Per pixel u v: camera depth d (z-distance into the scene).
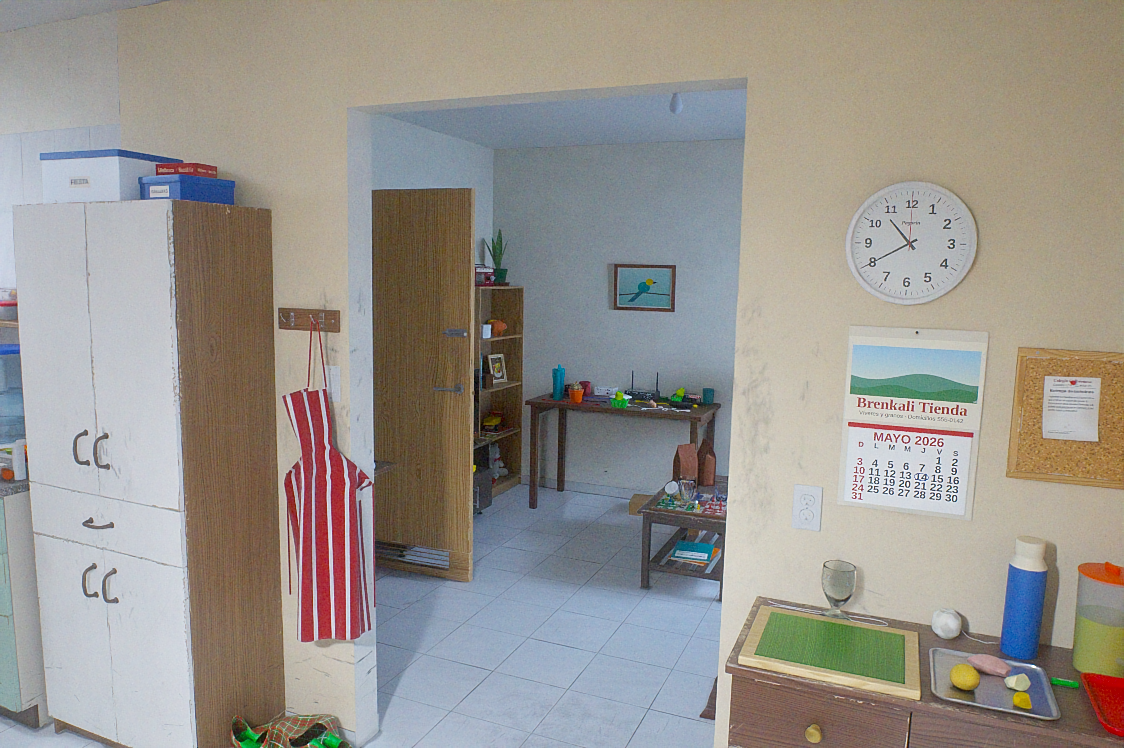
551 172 5.670
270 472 2.609
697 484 4.537
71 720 2.609
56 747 2.599
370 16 2.311
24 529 2.620
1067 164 1.669
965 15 1.713
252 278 2.476
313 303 2.508
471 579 4.115
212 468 2.381
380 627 3.570
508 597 3.935
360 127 2.444
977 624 1.840
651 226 5.424
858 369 1.878
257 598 2.591
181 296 2.233
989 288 1.755
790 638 1.755
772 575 2.021
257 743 2.434
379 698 2.977
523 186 5.769
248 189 2.564
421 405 4.070
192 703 2.367
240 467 2.485
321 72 2.401
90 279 2.328
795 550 1.991
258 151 2.531
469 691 3.045
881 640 1.750
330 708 2.672
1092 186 1.655
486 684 3.100
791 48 1.864
